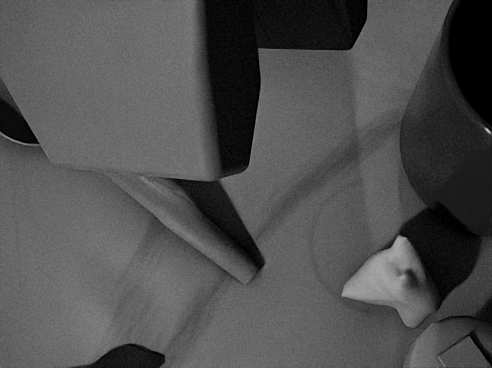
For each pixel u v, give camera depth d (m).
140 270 0.558
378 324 0.555
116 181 0.558
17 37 0.381
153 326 0.550
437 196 0.555
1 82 0.575
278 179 0.574
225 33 0.356
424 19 0.601
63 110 0.386
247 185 0.572
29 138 0.569
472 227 0.562
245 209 0.569
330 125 0.583
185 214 0.553
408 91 0.590
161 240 0.562
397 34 0.598
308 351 0.550
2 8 0.380
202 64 0.352
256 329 0.552
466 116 0.485
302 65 0.592
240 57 0.365
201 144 0.366
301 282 0.560
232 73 0.364
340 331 0.554
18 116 0.575
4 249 0.557
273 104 0.585
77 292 0.553
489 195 0.525
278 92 0.587
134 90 0.367
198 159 0.370
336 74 0.591
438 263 0.565
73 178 0.569
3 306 0.550
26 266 0.556
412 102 0.552
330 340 0.552
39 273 0.555
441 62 0.491
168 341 0.548
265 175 0.574
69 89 0.380
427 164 0.544
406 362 0.485
